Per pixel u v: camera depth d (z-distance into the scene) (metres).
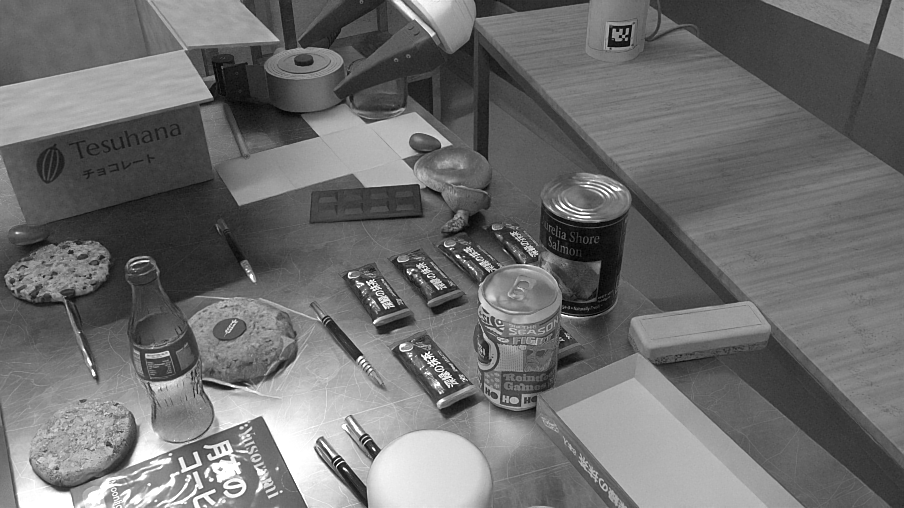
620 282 0.887
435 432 0.491
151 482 0.635
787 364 0.891
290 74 1.180
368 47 2.972
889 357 0.852
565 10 1.634
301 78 1.169
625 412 0.738
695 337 0.779
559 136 2.824
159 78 0.913
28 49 1.155
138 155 0.999
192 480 0.637
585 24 1.575
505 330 0.692
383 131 1.157
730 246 1.007
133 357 0.663
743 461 0.666
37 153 0.940
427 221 0.983
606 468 0.688
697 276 2.268
